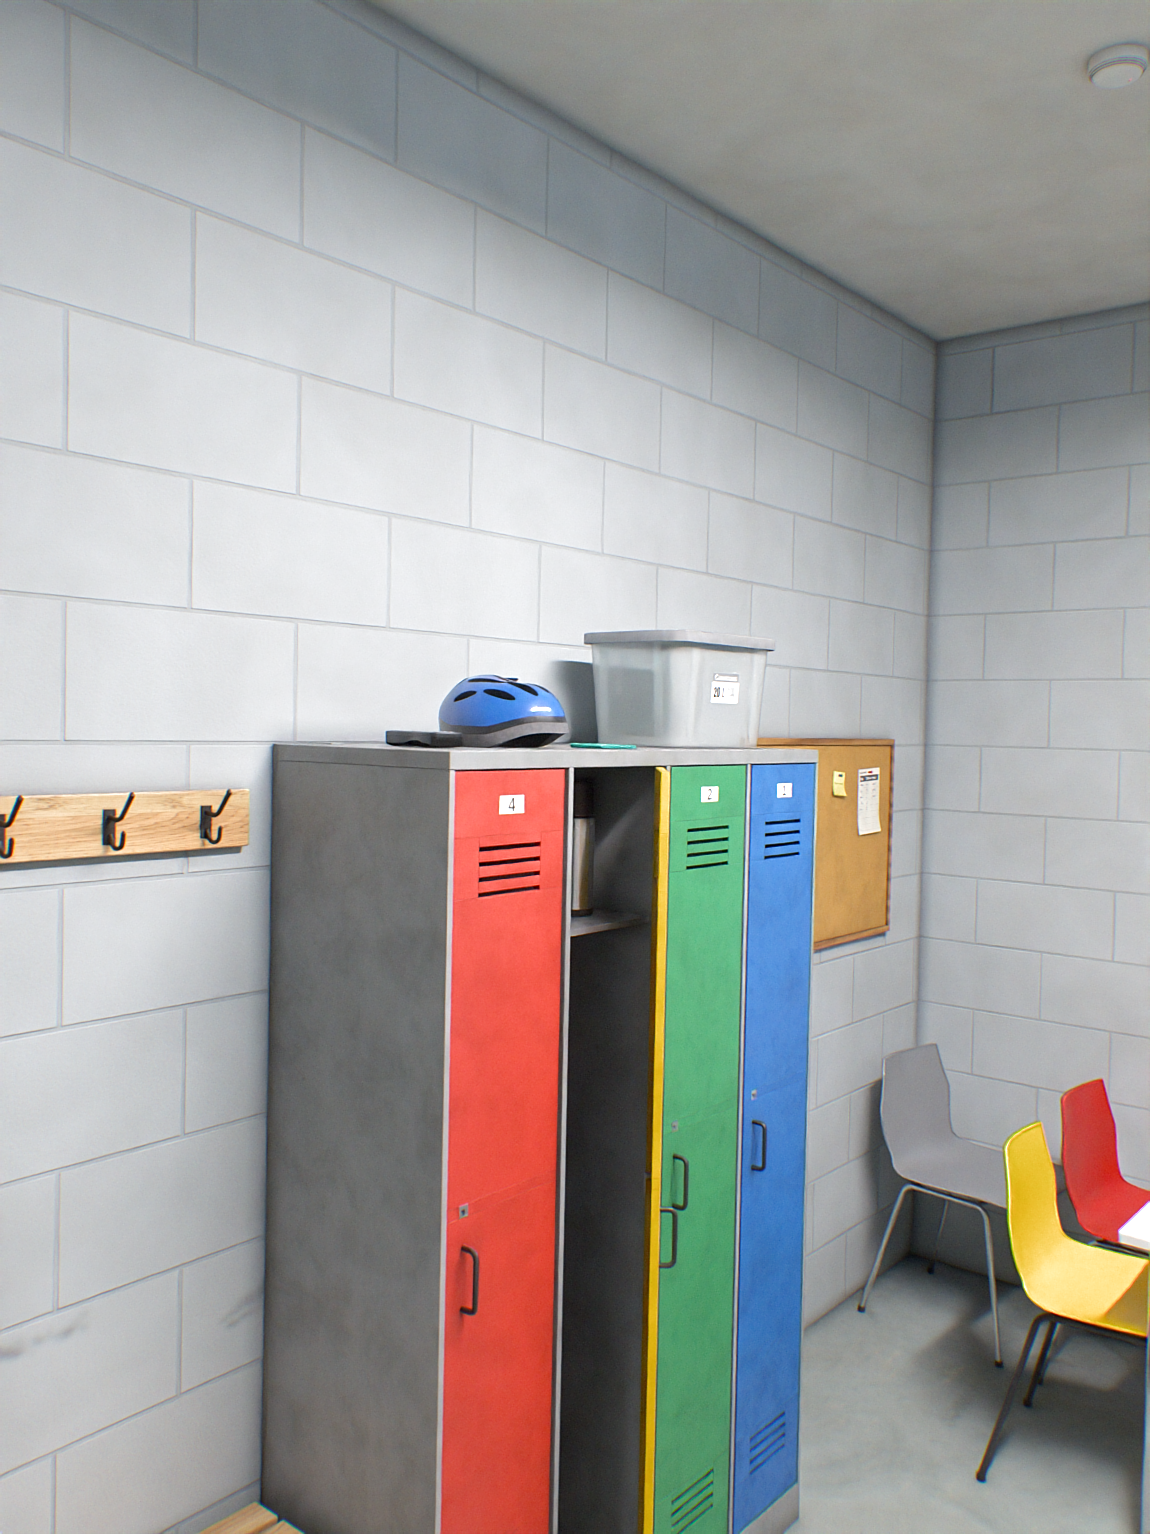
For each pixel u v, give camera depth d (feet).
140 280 6.783
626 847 8.321
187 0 6.947
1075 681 13.566
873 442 13.382
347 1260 7.149
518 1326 7.189
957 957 14.418
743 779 8.838
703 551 10.995
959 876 14.395
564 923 7.392
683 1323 8.488
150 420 6.856
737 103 9.082
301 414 7.629
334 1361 7.227
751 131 9.501
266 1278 7.618
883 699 13.775
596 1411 8.520
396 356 8.198
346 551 7.933
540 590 9.362
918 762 14.517
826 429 12.595
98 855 6.641
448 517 8.607
